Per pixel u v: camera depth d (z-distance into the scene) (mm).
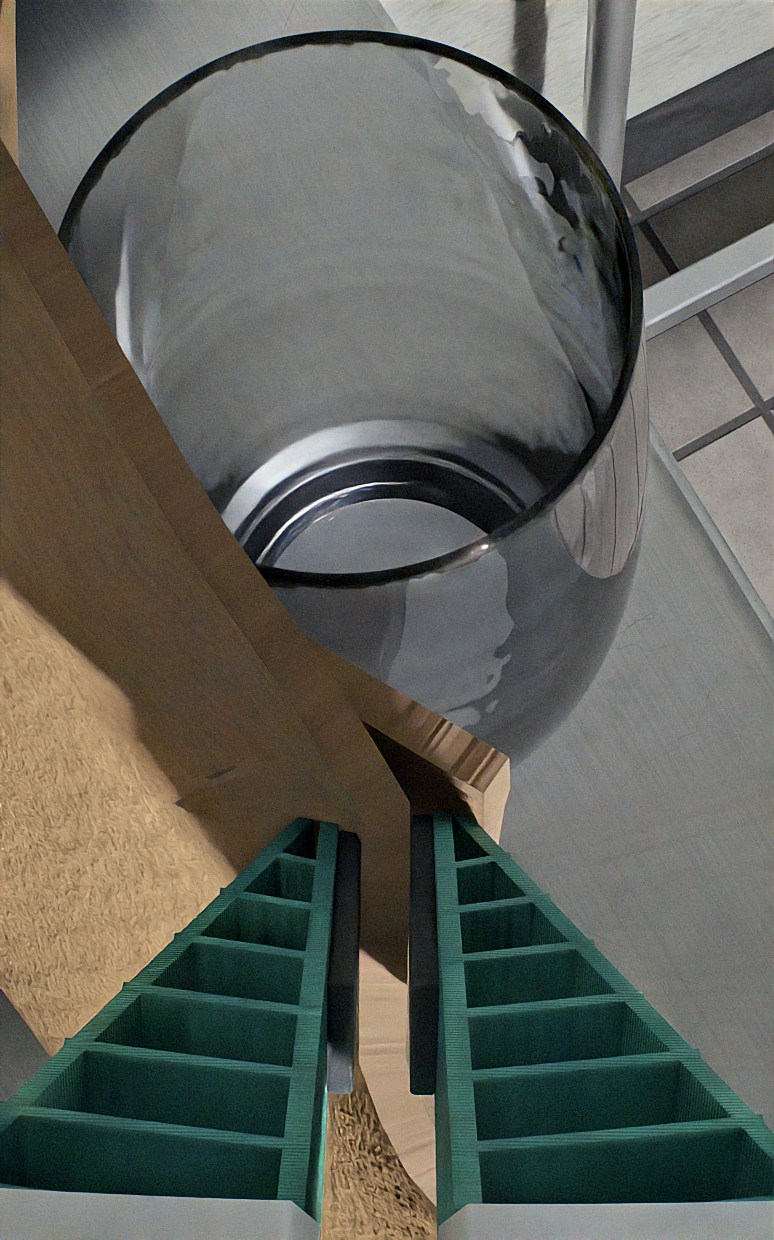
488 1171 111
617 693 325
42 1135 113
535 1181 112
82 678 186
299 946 149
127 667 178
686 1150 113
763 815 320
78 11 357
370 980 159
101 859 209
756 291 1287
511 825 321
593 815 321
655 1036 126
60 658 187
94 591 169
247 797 171
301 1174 107
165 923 208
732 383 1274
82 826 208
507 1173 111
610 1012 131
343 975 142
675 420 1270
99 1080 123
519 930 150
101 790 200
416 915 152
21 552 177
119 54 354
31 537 172
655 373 1278
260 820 171
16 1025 317
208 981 141
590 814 321
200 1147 111
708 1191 114
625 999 132
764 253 1240
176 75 353
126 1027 129
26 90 353
